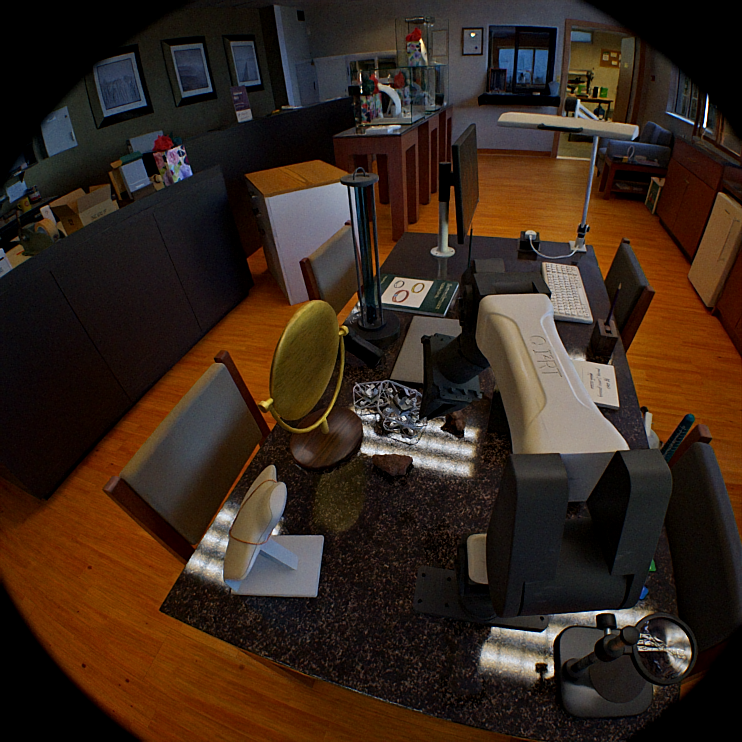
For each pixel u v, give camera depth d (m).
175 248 2.084
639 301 1.060
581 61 8.162
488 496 0.680
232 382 0.926
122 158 1.690
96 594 1.263
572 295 1.151
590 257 1.382
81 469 1.717
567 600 0.218
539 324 0.303
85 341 1.648
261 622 0.543
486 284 0.355
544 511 0.198
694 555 0.551
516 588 0.216
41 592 1.250
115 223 1.689
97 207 1.659
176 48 3.655
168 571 1.336
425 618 0.536
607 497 0.218
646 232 3.438
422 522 0.652
